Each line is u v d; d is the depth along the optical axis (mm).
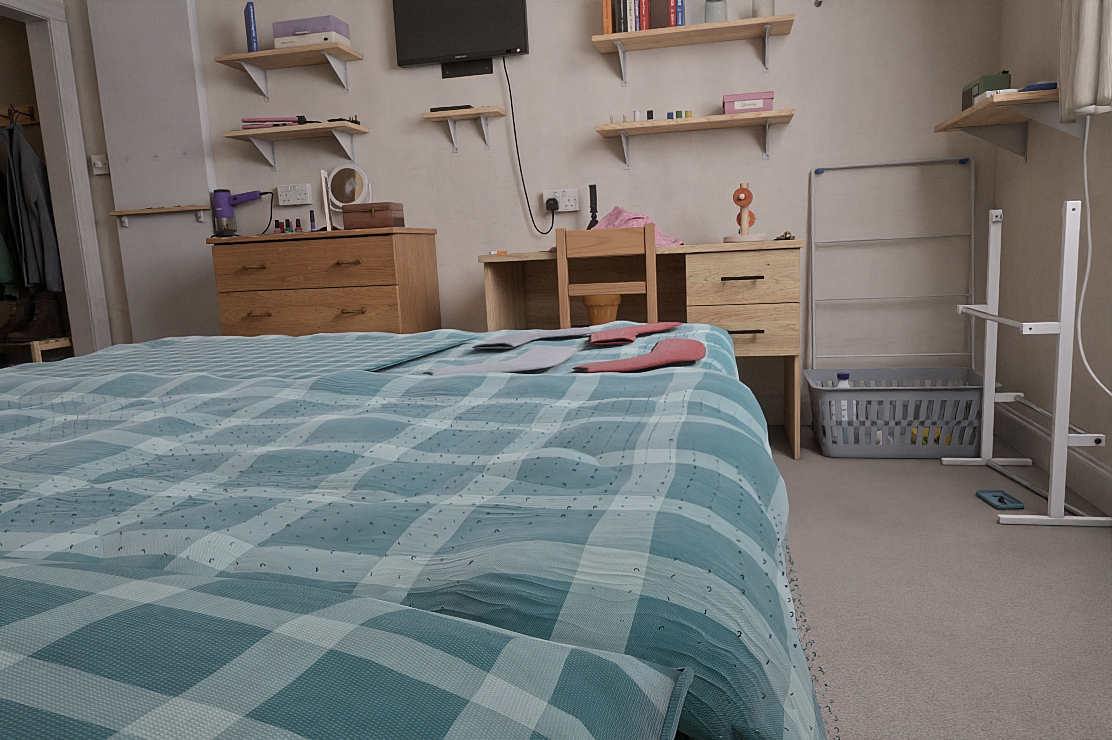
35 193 3551
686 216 3101
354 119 3330
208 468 623
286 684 171
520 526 428
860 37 2863
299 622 199
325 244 2965
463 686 189
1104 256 2027
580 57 3088
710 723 307
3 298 3737
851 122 2917
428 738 164
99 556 437
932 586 1652
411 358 1317
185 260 3550
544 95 3142
